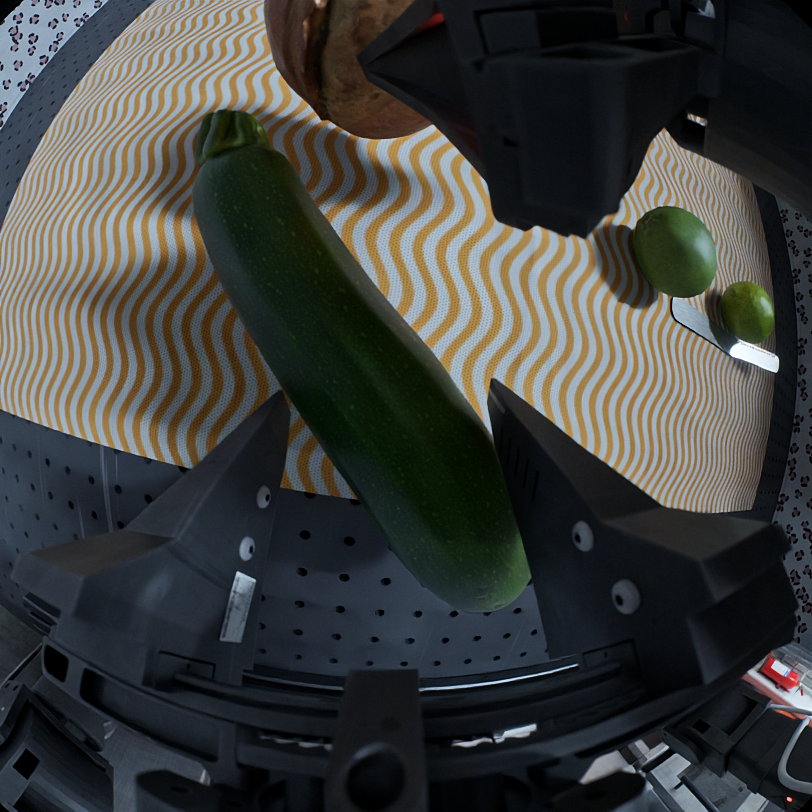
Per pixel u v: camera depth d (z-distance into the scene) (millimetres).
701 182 191
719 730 77
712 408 209
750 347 200
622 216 175
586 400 181
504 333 168
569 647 55
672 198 183
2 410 115
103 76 89
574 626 54
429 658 185
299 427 156
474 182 157
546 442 67
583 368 178
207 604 52
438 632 183
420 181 152
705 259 125
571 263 171
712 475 218
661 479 202
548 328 172
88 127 101
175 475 148
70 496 134
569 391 178
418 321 160
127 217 125
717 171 196
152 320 137
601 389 182
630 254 178
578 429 182
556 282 170
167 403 143
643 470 196
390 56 53
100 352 132
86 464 136
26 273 110
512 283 166
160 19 85
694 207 189
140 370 138
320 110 97
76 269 121
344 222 149
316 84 76
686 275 137
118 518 143
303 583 165
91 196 115
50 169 99
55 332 123
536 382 174
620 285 179
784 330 244
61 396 128
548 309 171
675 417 199
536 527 72
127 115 109
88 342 129
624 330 182
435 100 57
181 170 128
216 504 59
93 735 60
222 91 122
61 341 124
